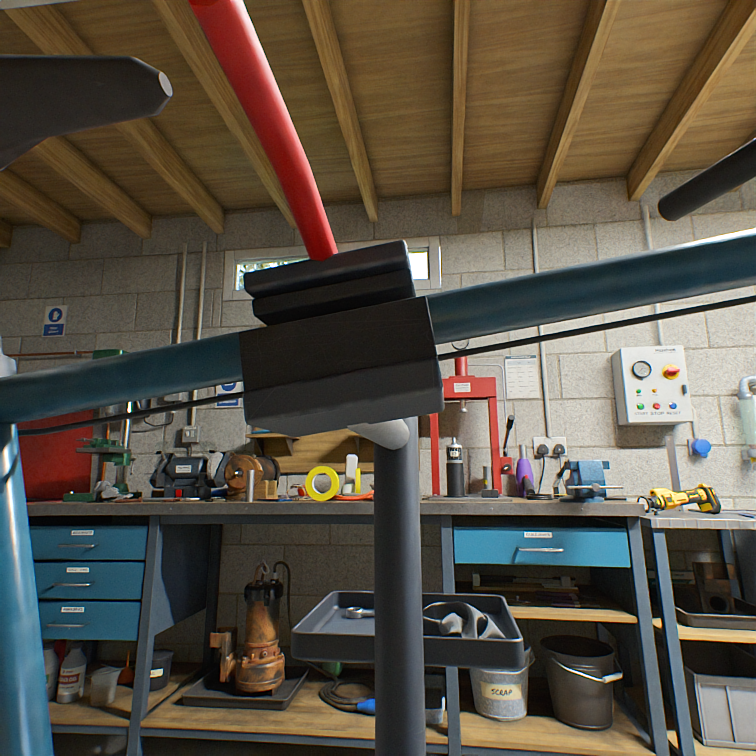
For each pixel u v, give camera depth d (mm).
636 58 1882
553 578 2069
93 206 2846
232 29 160
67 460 2626
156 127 2218
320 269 264
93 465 2676
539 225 2602
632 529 1717
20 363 2861
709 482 2251
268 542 2465
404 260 261
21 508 295
